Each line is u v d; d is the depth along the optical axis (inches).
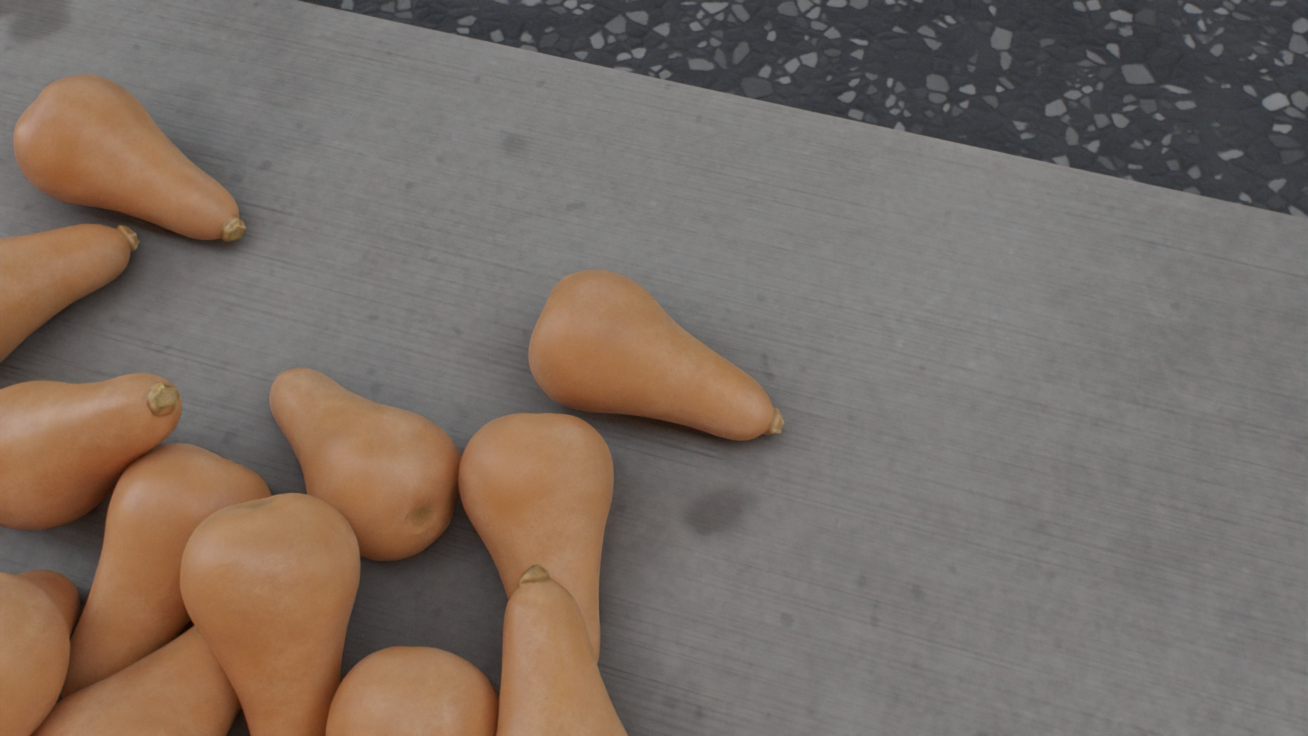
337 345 24.38
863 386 23.79
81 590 21.88
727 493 22.69
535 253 25.45
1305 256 25.20
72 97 24.27
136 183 24.53
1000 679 20.90
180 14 29.01
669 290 24.95
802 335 24.38
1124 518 22.35
